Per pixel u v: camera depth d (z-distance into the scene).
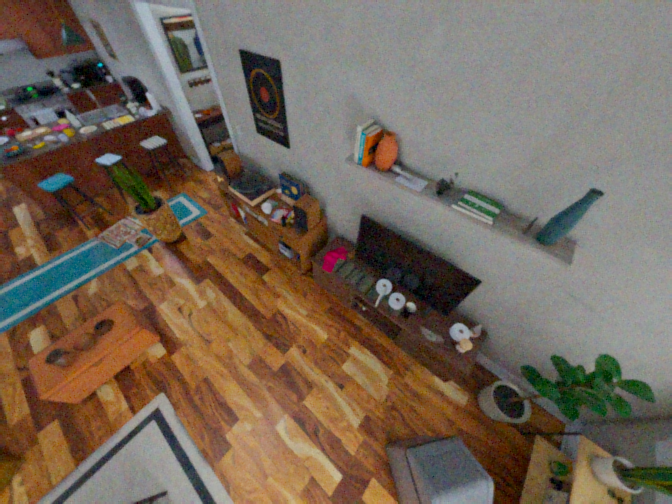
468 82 1.107
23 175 3.119
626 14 0.736
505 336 1.910
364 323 2.546
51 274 2.870
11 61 3.922
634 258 1.084
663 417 1.432
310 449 1.888
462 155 1.317
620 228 1.055
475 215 1.294
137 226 3.379
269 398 2.104
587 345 1.489
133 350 2.162
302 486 1.753
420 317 1.991
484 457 1.866
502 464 1.840
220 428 1.963
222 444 1.899
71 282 2.805
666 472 1.089
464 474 1.215
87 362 1.882
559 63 0.890
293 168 2.467
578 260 1.243
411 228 1.889
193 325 2.506
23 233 3.288
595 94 0.877
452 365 1.798
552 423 2.007
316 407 2.066
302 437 1.935
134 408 2.039
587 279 1.268
